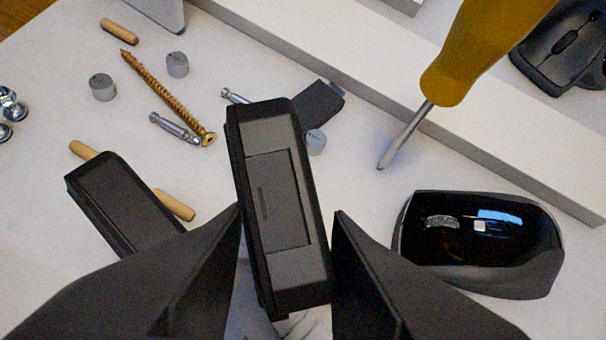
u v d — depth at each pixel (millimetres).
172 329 68
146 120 277
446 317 71
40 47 287
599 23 336
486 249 237
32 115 264
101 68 289
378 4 368
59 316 60
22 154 252
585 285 282
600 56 342
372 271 88
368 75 308
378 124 310
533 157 302
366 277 89
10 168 247
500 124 311
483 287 254
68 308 62
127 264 79
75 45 293
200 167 270
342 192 280
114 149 264
